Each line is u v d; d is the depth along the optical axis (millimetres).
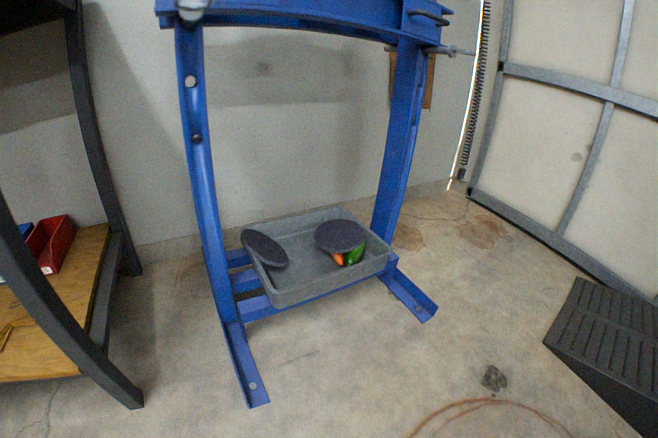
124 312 663
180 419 425
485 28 945
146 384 484
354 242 693
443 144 1270
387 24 437
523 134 986
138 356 547
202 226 496
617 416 241
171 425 409
